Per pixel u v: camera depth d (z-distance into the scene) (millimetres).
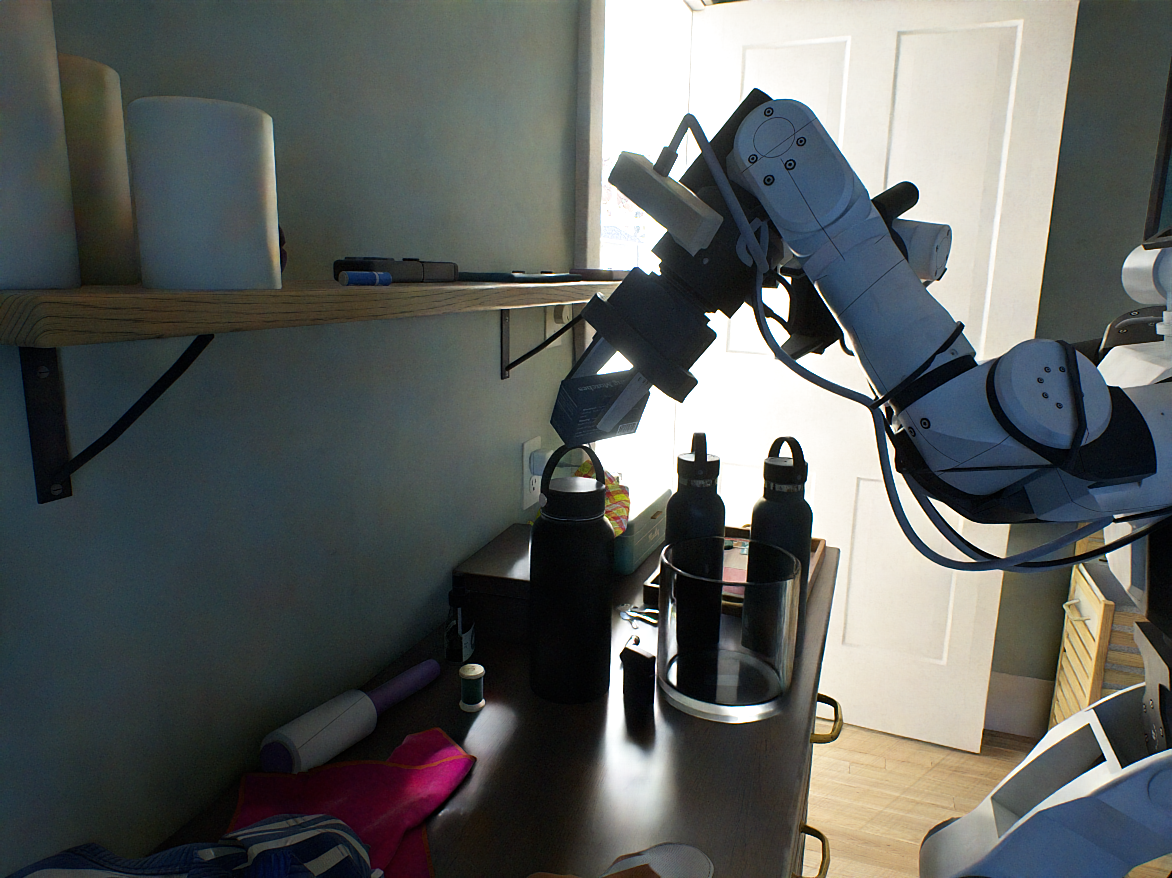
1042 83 1937
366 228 883
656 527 1342
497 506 1260
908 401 576
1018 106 1965
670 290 654
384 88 891
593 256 1520
